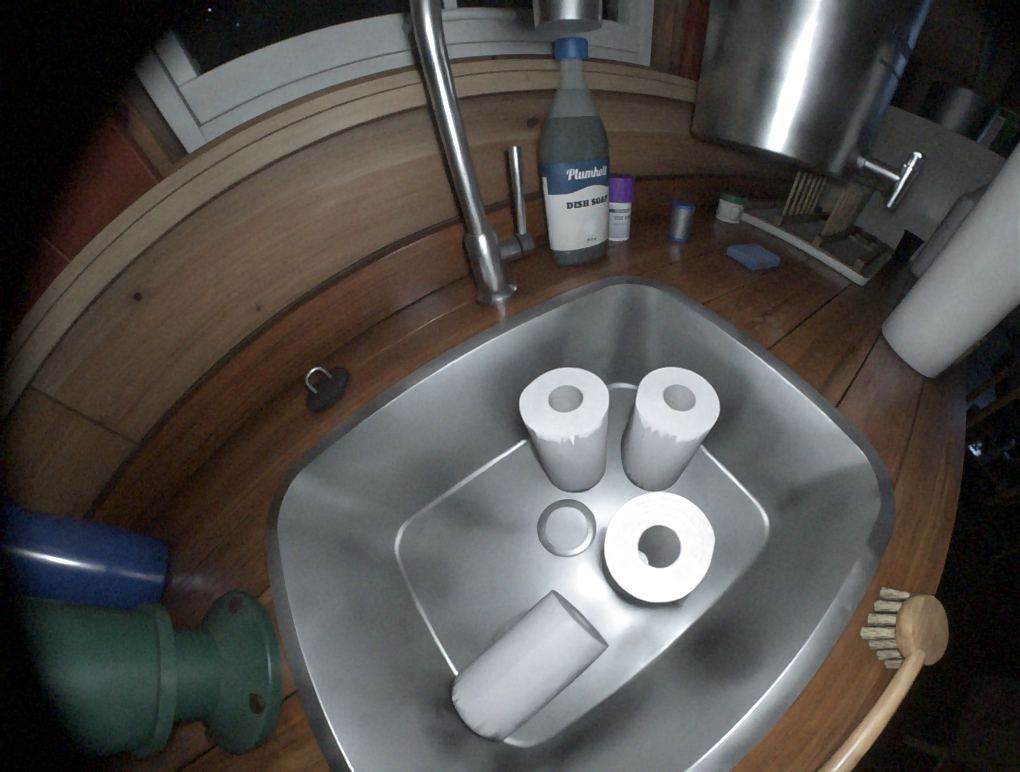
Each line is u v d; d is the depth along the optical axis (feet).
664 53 0.621
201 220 0.270
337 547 0.695
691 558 0.579
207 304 0.408
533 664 0.622
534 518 1.070
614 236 1.118
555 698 0.769
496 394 0.948
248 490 0.554
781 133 0.477
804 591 0.559
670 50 0.597
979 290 0.440
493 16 0.325
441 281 0.948
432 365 0.742
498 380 0.911
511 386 0.970
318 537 0.635
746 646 0.554
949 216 0.953
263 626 0.368
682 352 1.005
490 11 0.308
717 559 0.990
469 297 0.920
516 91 0.520
